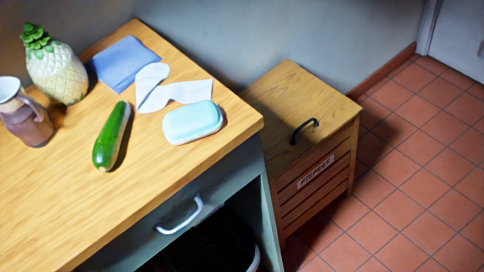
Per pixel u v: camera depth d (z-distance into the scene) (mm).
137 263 973
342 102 1390
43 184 896
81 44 1066
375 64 1945
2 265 821
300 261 1698
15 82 861
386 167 1824
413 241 1655
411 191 1753
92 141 928
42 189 891
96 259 877
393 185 1779
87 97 994
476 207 1673
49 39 897
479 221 1646
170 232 912
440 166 1782
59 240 824
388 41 1890
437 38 1955
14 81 860
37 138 920
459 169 1760
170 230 914
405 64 2062
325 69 1741
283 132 1377
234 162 952
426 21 1928
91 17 1039
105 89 996
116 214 829
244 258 1631
